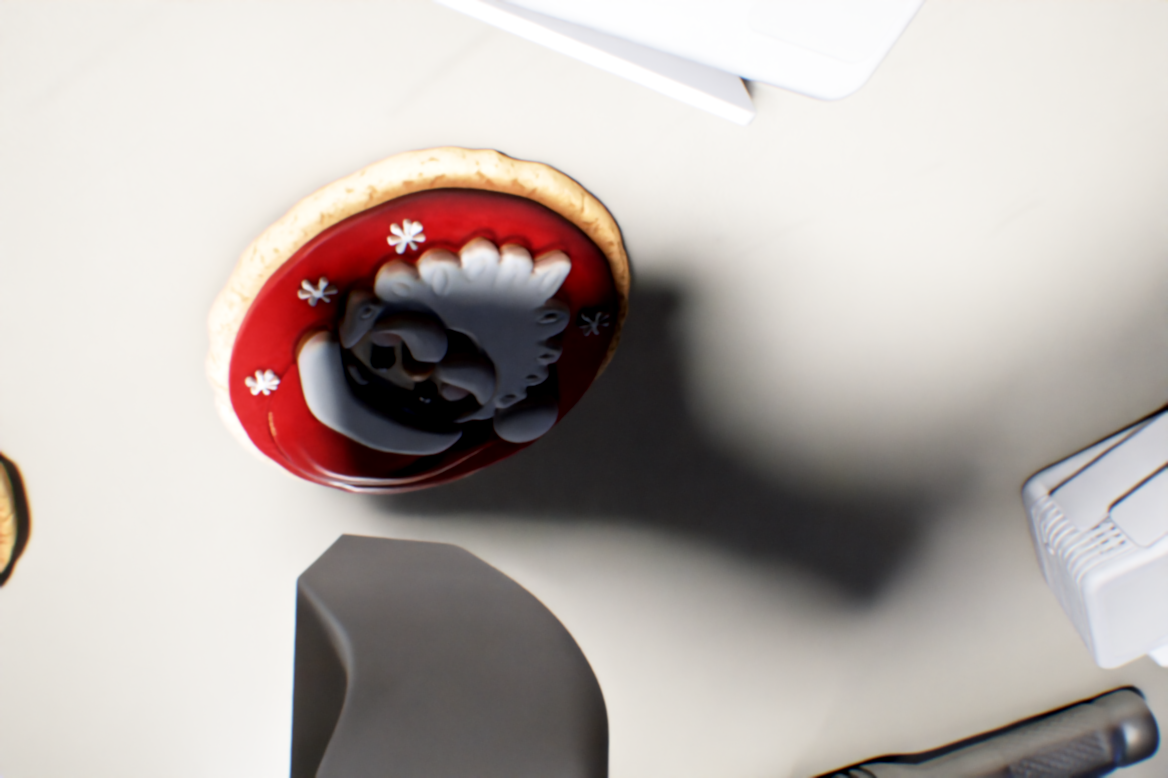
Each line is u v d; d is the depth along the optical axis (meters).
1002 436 0.479
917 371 0.437
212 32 0.281
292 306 0.319
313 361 0.326
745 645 0.516
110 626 0.391
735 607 0.496
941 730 0.625
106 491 0.356
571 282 0.344
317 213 0.310
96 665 0.400
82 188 0.295
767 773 0.595
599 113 0.327
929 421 0.458
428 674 0.106
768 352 0.407
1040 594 0.568
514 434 0.367
